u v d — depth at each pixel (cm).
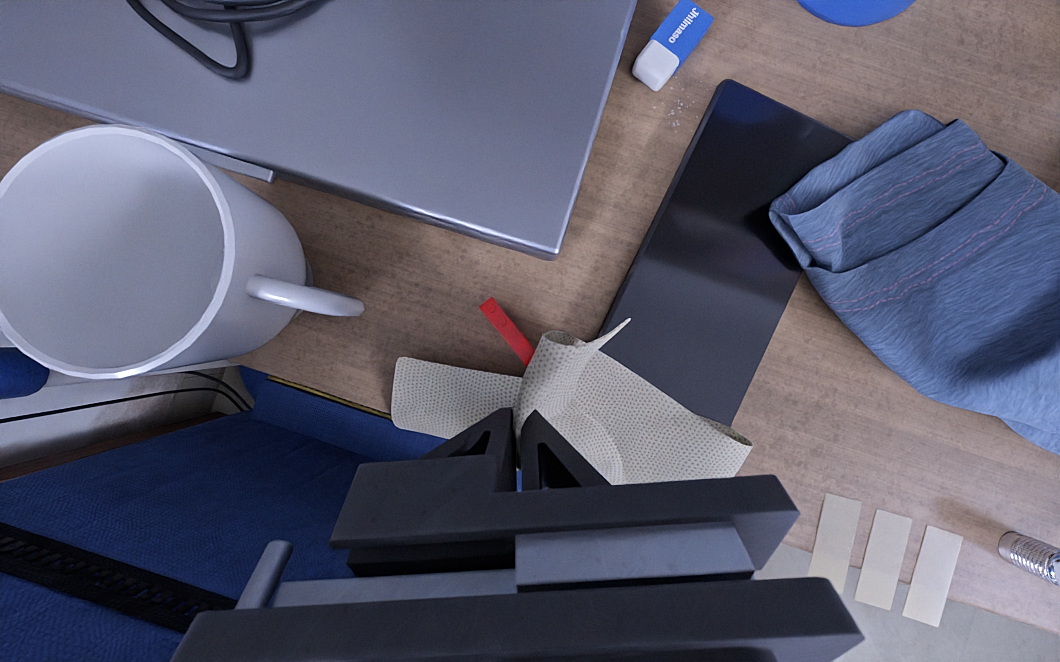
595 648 5.2
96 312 13.1
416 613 5.7
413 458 26.9
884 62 18.2
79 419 63.7
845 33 18.2
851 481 17.5
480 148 15.7
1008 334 16.0
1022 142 18.1
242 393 91.7
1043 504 17.5
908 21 18.3
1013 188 16.3
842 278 16.5
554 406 14.2
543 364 10.6
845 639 5.1
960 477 17.5
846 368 17.6
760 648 5.3
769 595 5.4
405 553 7.4
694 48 18.2
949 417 17.6
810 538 17.4
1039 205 16.1
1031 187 16.2
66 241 12.6
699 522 6.6
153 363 10.7
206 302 16.7
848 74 18.1
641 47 18.1
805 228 15.7
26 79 15.7
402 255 17.7
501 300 17.7
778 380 17.6
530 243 15.6
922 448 17.5
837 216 16.3
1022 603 17.3
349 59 15.8
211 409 91.5
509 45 15.8
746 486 6.8
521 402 11.1
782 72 18.1
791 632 5.1
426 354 17.6
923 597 90.9
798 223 15.6
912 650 90.4
